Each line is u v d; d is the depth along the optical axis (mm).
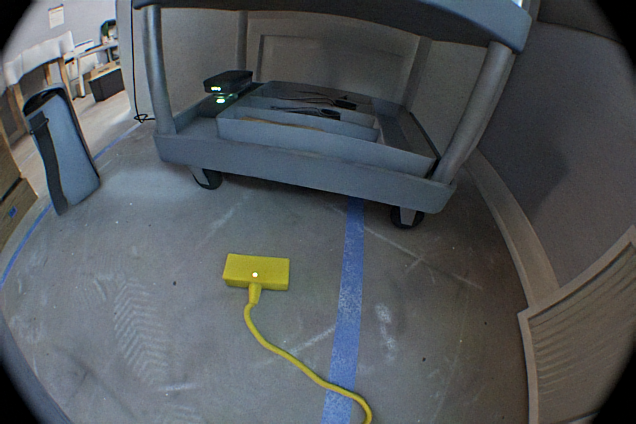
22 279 153
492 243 446
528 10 247
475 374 223
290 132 321
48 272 206
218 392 194
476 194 599
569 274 227
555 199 305
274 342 259
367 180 308
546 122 325
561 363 141
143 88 689
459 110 606
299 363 236
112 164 477
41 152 184
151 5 153
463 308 316
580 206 224
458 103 590
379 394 215
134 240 327
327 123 376
